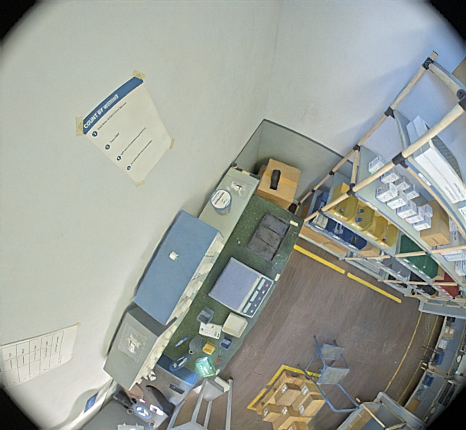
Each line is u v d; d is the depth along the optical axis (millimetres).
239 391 1269
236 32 283
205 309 859
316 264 1770
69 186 173
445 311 789
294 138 1092
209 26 209
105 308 364
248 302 857
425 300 1221
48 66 55
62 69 74
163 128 317
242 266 897
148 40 145
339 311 1559
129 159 275
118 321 461
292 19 351
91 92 132
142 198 375
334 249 1578
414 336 1179
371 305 1526
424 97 273
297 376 1301
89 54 90
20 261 103
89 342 301
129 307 518
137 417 497
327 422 876
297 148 1170
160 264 509
